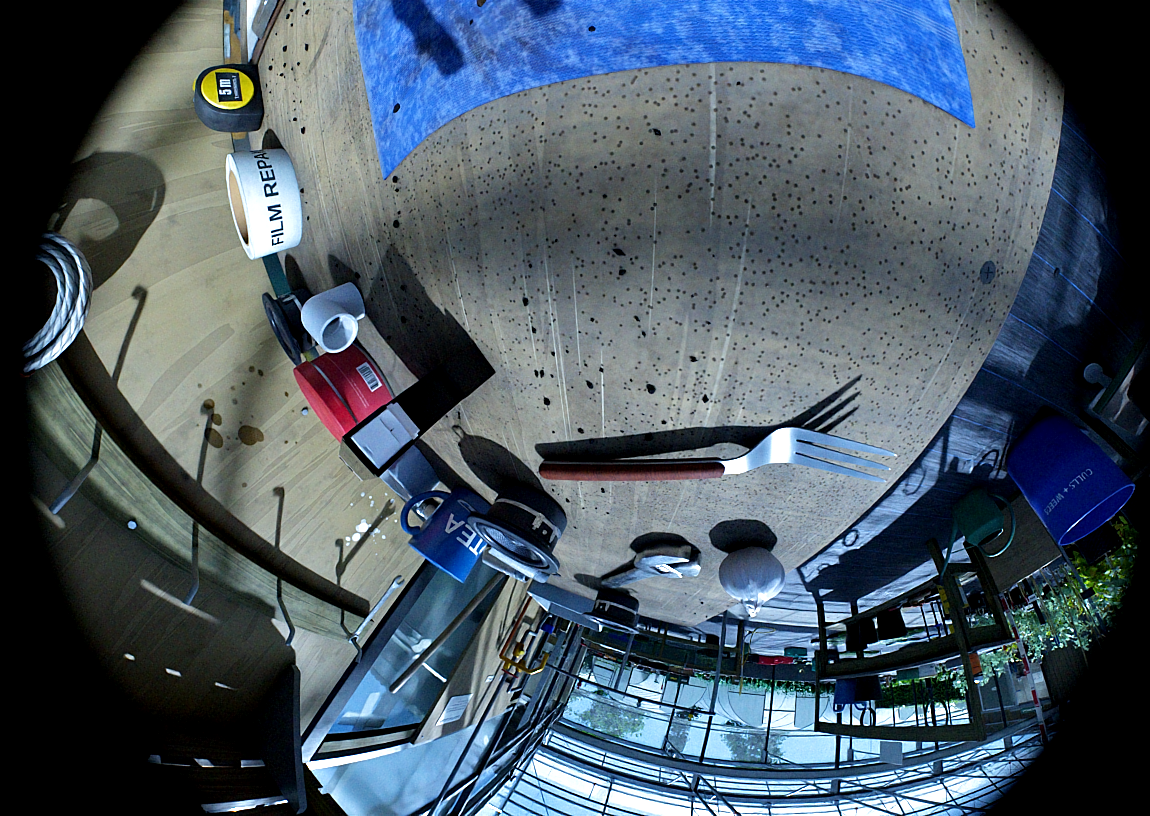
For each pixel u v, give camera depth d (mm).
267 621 170
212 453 143
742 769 1681
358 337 197
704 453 131
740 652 2341
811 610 1950
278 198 104
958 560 834
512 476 223
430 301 138
